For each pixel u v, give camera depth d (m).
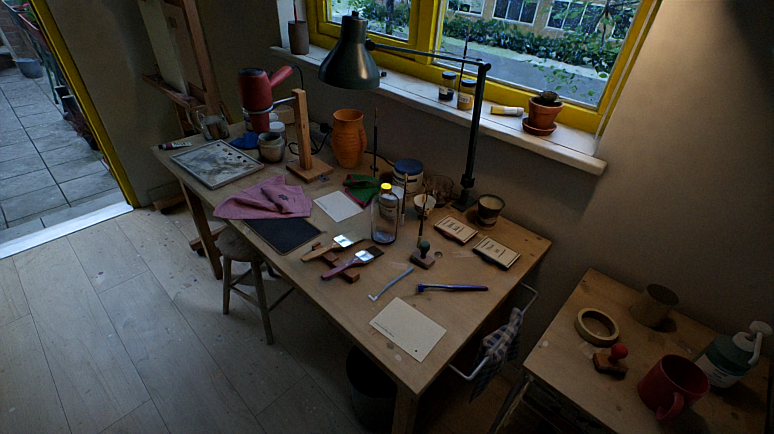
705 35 0.685
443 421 1.380
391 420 1.321
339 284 0.914
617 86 0.861
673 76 0.742
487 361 0.854
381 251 1.011
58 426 1.307
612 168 0.897
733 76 0.682
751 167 0.718
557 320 0.880
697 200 0.803
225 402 1.400
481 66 0.935
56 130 3.158
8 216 2.216
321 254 0.957
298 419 1.362
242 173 1.286
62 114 3.429
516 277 0.961
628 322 0.885
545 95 0.961
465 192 1.171
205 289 1.835
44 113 3.427
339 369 1.527
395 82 1.320
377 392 1.408
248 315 1.722
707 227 0.811
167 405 1.381
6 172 2.599
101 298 1.762
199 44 1.552
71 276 1.863
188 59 2.154
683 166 0.795
